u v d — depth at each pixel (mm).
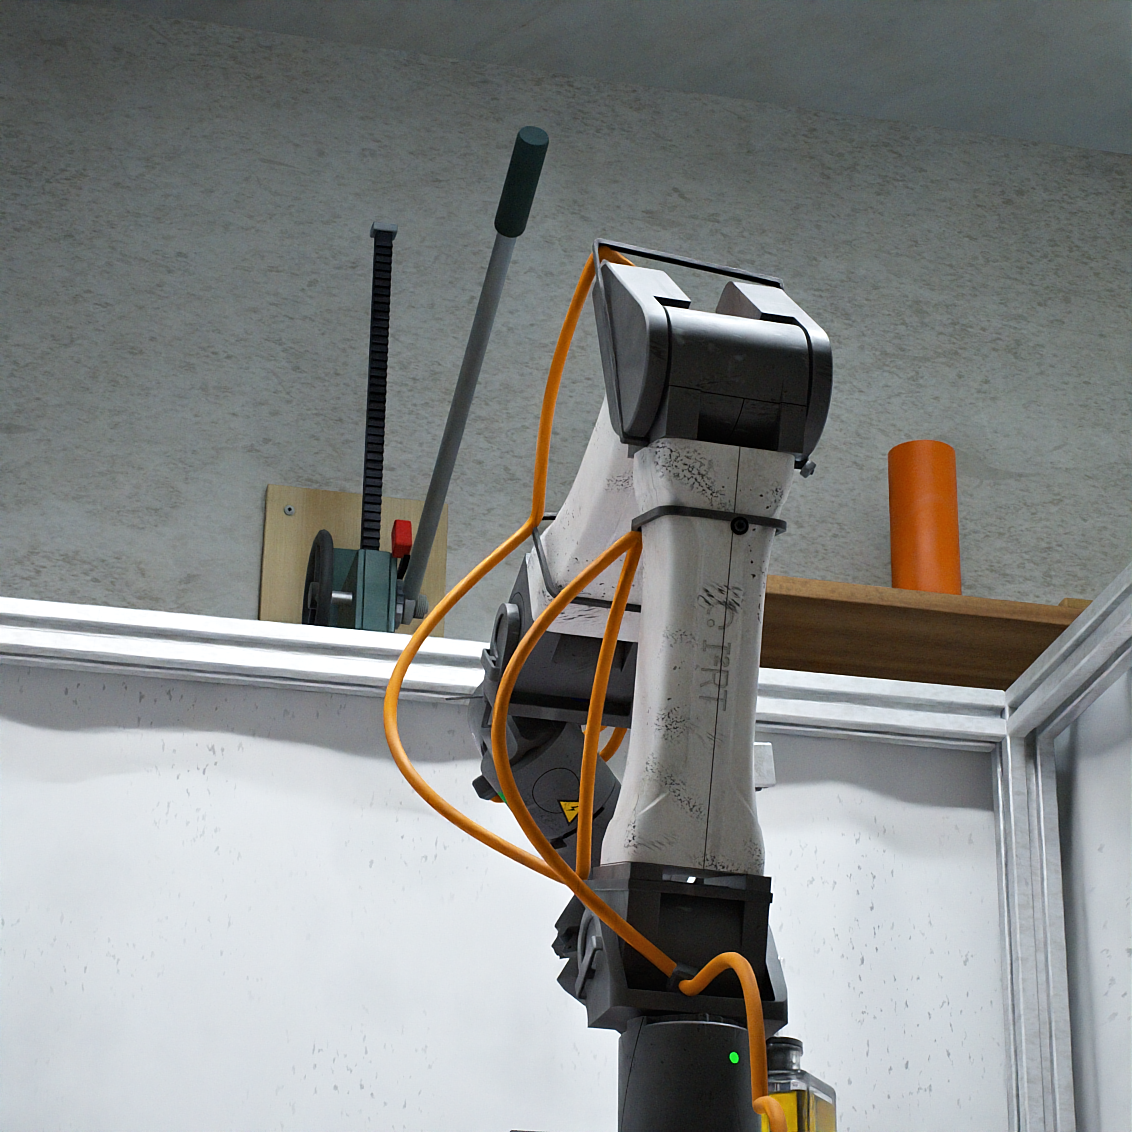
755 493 1330
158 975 2173
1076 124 3578
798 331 1355
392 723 1438
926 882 2346
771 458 1334
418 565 2964
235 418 3216
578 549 1488
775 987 1291
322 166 3367
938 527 3171
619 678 1550
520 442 3285
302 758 2270
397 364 3288
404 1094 2187
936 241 3521
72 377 3190
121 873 2200
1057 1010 2259
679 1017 1267
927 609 3033
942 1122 2272
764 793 2341
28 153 3286
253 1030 2180
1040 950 2285
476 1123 2180
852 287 3468
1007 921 2307
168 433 3190
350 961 2224
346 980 2217
